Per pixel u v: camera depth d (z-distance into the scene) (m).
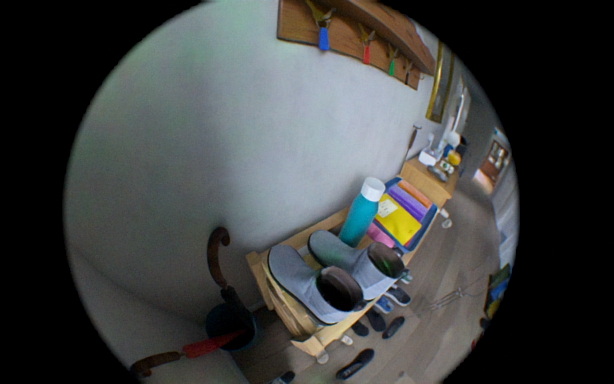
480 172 3.834
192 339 0.483
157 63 0.100
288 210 0.481
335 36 0.181
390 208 0.621
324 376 0.634
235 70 0.176
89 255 0.154
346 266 0.389
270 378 0.622
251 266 0.437
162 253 0.302
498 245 1.195
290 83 0.237
